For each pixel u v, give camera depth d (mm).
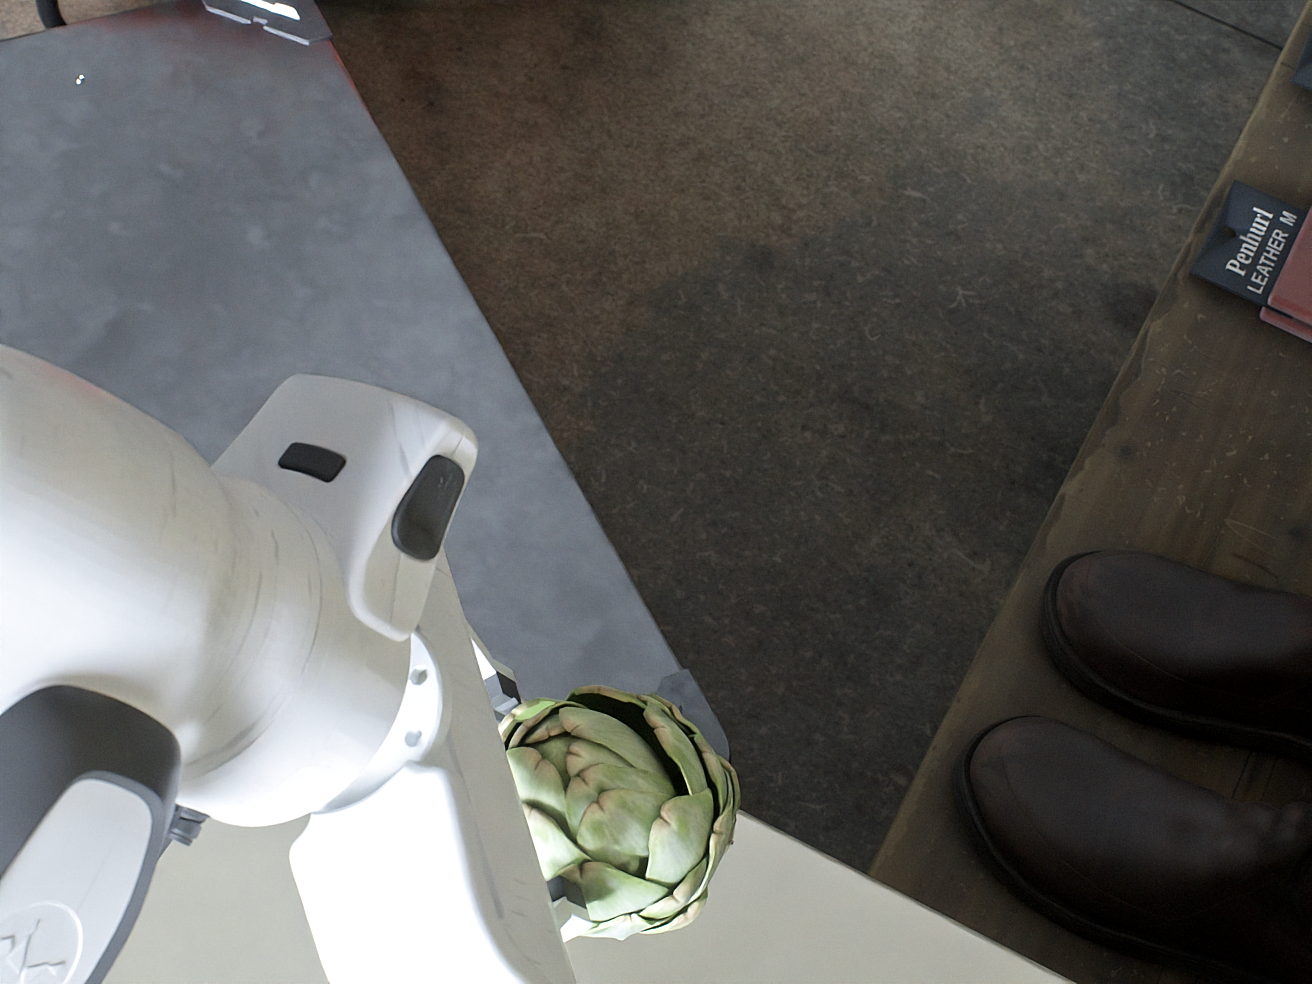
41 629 548
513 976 665
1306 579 1495
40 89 1858
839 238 2353
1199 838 1280
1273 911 1257
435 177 2324
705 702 1624
